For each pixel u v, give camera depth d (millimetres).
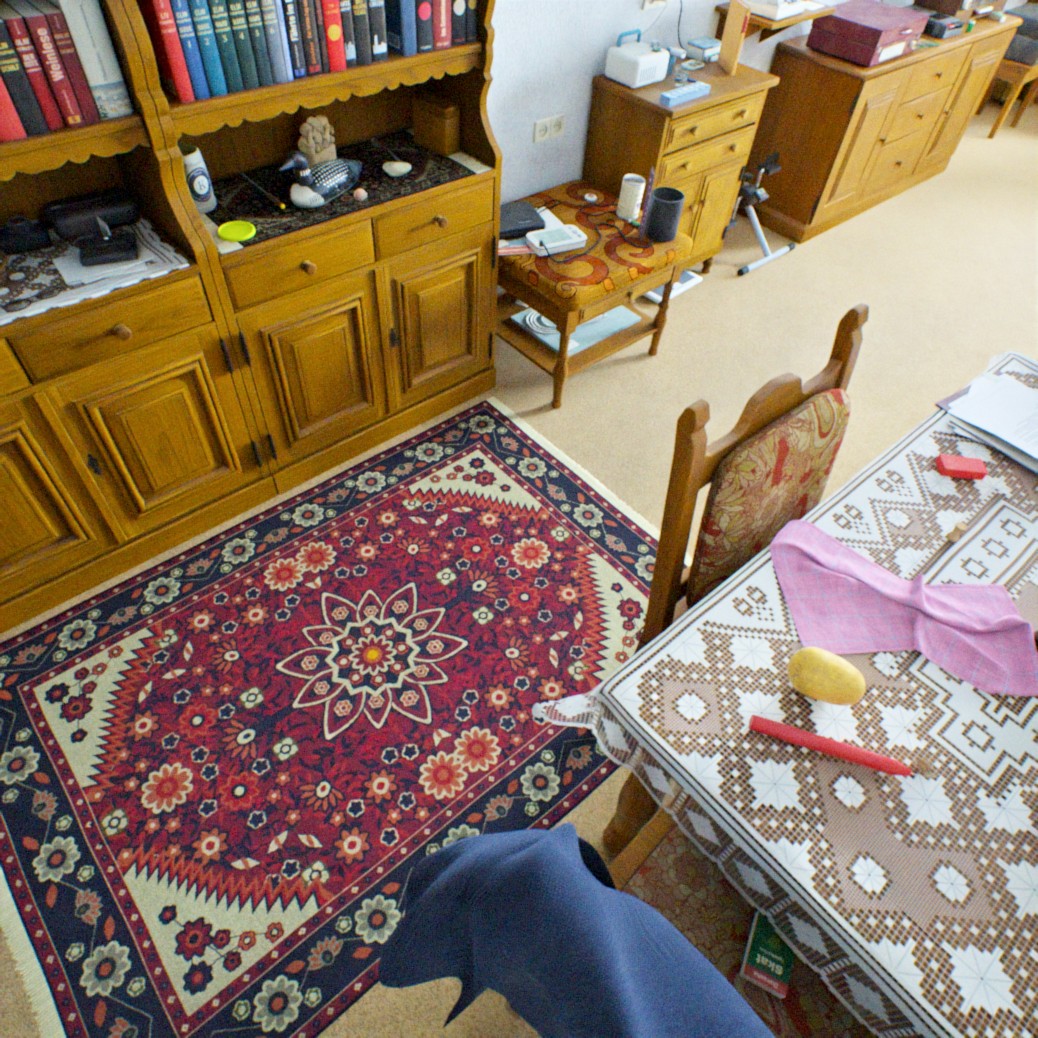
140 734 1723
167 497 1972
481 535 2179
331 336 2006
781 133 3291
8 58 1271
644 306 3047
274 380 1975
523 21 2248
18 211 1667
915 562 1219
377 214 1872
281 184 1910
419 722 1779
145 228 1732
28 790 1626
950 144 3904
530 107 2468
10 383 1527
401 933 689
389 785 1675
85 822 1588
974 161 4226
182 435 1881
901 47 2992
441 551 2131
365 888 1530
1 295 1524
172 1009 1376
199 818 1606
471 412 2543
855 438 2564
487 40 1834
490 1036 1378
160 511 1997
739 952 1065
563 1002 596
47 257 1627
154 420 1799
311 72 1628
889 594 1150
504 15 2192
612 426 2539
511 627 1972
